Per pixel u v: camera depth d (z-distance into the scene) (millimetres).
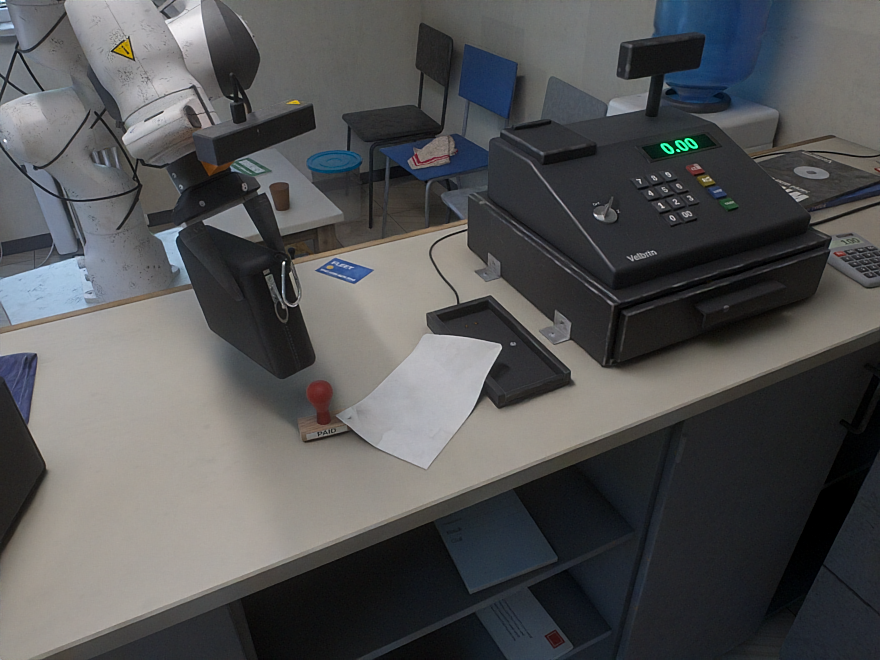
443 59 3170
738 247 979
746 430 1023
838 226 1282
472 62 2956
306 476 784
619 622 1231
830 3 1611
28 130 1093
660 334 934
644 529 1085
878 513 1211
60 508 751
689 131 1110
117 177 1227
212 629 718
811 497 1277
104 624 636
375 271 1167
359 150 3768
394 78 3644
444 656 1223
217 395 904
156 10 689
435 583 1025
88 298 1318
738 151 1095
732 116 1721
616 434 843
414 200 3692
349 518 734
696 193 1014
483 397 894
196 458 810
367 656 938
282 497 759
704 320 920
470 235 1202
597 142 1066
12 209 3152
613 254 910
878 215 1318
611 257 906
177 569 684
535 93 2796
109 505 753
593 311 922
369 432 833
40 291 1359
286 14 3244
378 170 3875
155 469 796
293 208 2563
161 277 1351
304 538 713
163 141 644
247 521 732
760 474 1125
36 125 1097
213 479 782
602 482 1152
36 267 3143
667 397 889
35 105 1100
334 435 839
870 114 1597
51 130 1109
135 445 829
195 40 752
